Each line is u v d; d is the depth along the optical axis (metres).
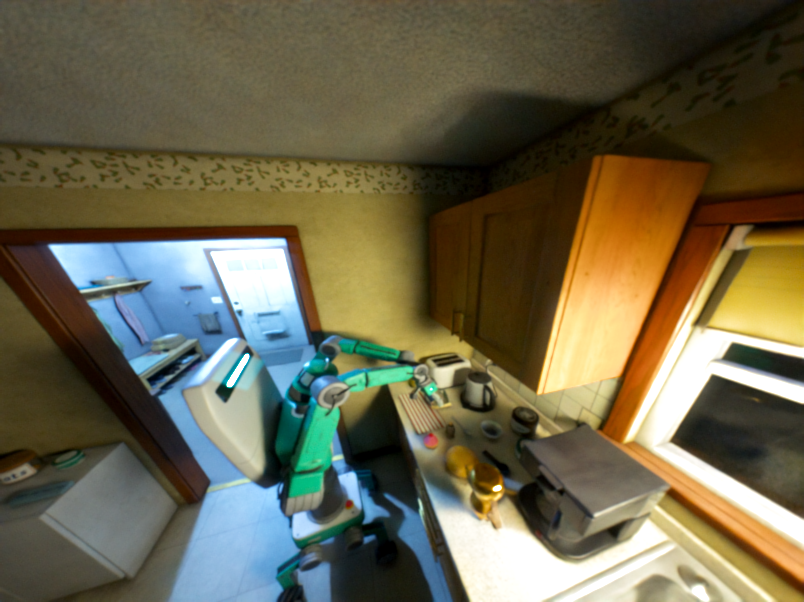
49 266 0.902
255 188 0.912
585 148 0.693
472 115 0.655
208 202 0.892
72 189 0.784
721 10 0.376
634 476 0.551
